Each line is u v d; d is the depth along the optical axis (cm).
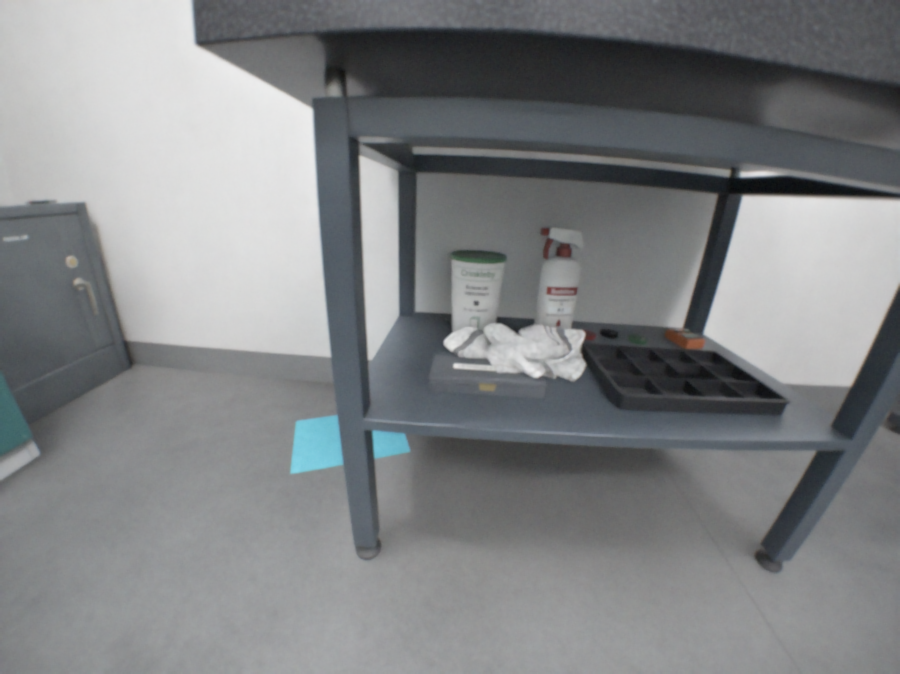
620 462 83.0
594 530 64.5
